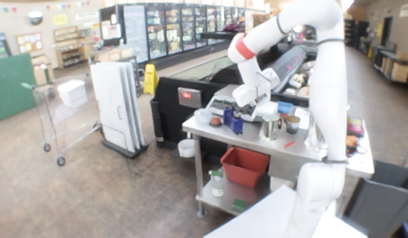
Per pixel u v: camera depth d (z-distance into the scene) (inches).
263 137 44.56
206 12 305.73
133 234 58.82
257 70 30.85
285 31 20.83
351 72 241.43
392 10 260.36
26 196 67.64
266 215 28.36
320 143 38.61
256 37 24.15
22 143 105.30
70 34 347.13
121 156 97.56
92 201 70.24
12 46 258.89
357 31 454.98
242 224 27.25
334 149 17.57
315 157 38.23
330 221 25.62
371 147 93.89
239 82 73.36
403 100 152.87
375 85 193.10
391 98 157.67
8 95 140.98
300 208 18.64
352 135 43.48
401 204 39.04
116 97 87.37
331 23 17.50
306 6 17.50
